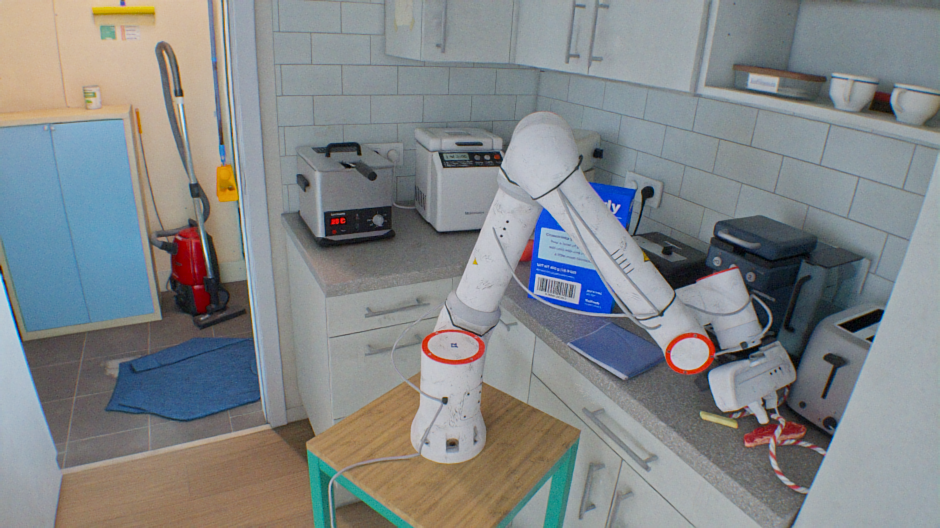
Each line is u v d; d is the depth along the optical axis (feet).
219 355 8.731
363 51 6.060
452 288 5.483
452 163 5.778
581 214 2.776
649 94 5.592
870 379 2.237
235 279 11.242
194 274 9.530
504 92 7.062
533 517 5.031
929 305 1.992
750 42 3.886
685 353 2.981
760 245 3.551
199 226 9.178
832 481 2.435
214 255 9.762
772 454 2.846
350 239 5.486
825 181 4.112
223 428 7.216
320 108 6.080
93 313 9.052
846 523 2.381
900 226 3.652
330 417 5.490
